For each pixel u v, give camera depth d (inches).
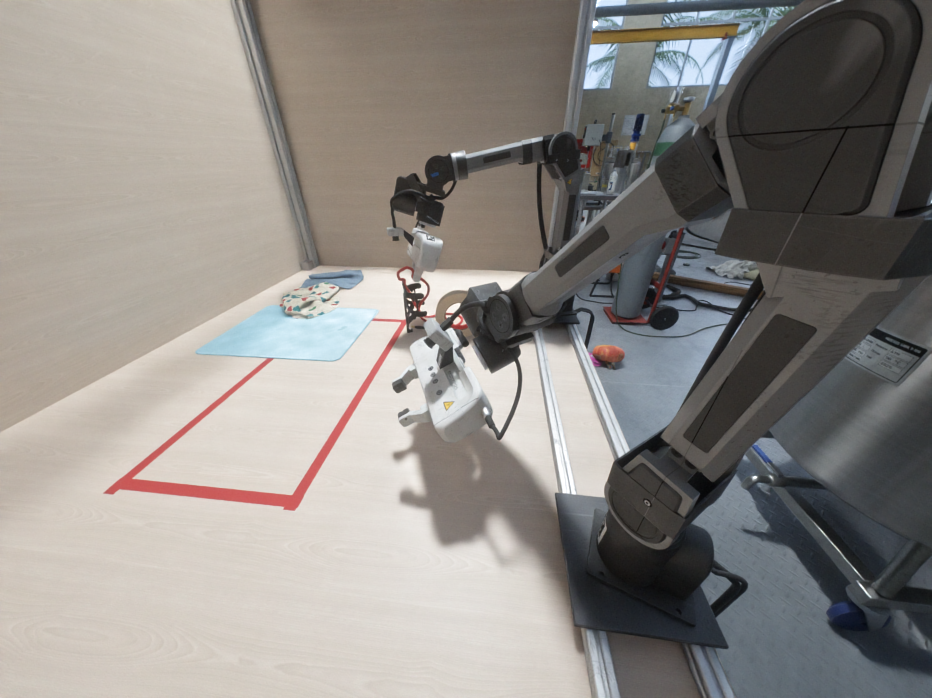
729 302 110.32
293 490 17.42
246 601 13.05
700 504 9.10
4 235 21.12
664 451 11.26
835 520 43.92
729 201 7.04
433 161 25.24
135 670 11.32
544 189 44.74
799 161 5.05
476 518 15.97
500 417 22.22
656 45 275.56
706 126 6.45
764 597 36.30
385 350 30.22
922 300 25.39
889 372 27.33
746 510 45.22
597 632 11.60
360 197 48.33
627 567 11.99
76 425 21.91
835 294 5.58
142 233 29.12
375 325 34.86
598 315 102.02
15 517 16.26
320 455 19.47
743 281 128.93
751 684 30.35
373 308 38.90
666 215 7.61
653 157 77.44
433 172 25.66
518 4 35.26
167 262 31.43
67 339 24.45
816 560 39.59
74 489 17.61
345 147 44.92
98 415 22.75
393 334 33.01
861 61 4.32
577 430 21.10
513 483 17.68
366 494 17.17
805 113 4.87
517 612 12.65
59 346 24.03
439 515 16.12
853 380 29.88
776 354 6.52
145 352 29.91
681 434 8.82
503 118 40.93
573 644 11.81
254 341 31.80
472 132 42.15
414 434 20.90
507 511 16.27
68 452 19.87
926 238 4.50
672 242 98.20
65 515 16.32
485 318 16.59
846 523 43.56
